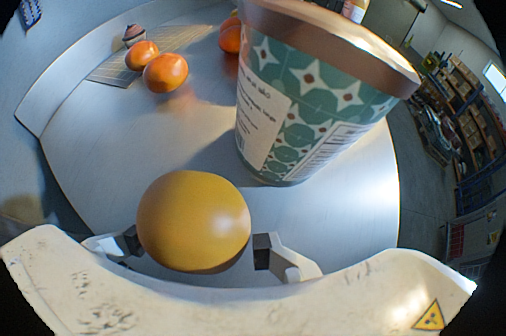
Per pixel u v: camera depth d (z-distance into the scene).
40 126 0.115
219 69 0.218
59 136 0.130
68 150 0.123
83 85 0.195
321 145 0.067
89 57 0.195
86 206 0.098
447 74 1.524
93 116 0.157
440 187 1.127
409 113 1.920
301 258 0.052
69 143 0.129
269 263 0.064
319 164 0.089
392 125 1.584
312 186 0.139
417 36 2.379
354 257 0.102
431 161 1.378
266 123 0.073
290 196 0.133
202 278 0.090
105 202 0.107
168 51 0.243
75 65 0.165
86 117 0.155
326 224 0.121
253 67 0.057
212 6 0.521
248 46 0.053
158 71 0.144
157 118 0.163
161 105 0.173
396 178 0.151
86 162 0.122
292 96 0.052
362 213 0.126
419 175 1.206
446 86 1.688
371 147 0.172
